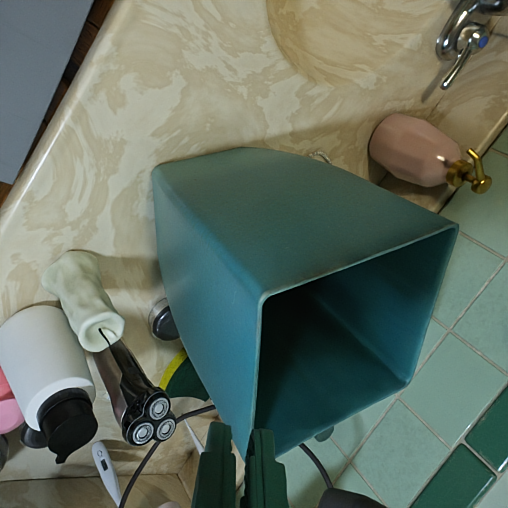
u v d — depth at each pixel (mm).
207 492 229
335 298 620
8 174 517
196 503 223
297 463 793
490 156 734
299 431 504
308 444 790
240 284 385
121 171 576
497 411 638
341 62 714
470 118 754
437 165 686
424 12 713
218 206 468
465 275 709
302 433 502
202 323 486
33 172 527
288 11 715
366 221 445
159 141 582
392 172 742
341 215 453
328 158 726
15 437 690
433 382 697
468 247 717
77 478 786
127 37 511
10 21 457
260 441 265
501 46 757
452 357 690
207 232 432
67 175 547
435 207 751
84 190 565
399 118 735
